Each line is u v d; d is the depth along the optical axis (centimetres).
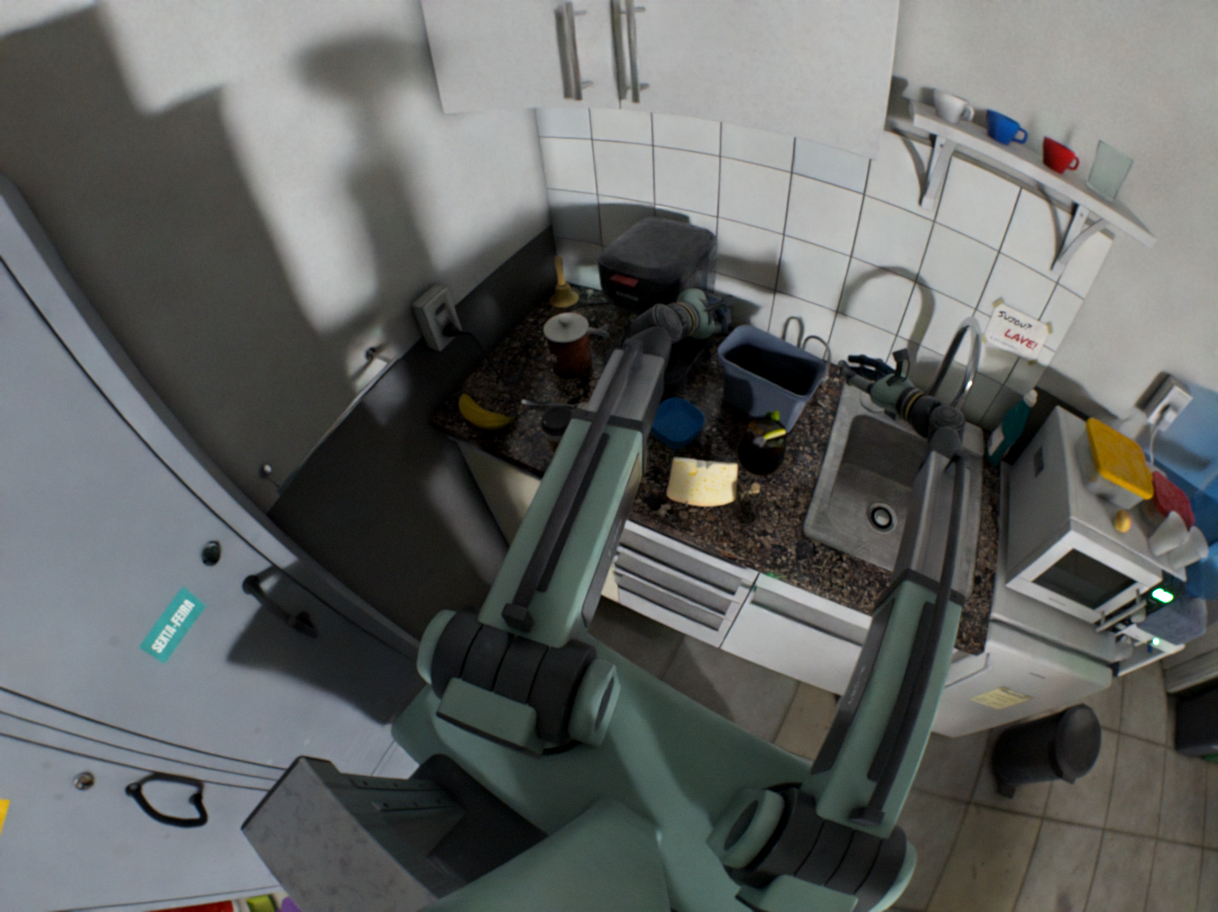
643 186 101.1
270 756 39.1
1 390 10.8
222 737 32.1
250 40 34.8
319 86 49.5
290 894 18.5
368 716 56.4
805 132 50.7
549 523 45.1
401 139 69.8
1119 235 44.8
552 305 131.4
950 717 107.3
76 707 16.6
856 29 35.3
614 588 146.7
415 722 51.1
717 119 55.5
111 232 31.8
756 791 36.4
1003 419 85.5
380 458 99.7
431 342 98.4
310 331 71.7
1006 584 75.4
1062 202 50.0
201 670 29.6
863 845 26.0
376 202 72.4
